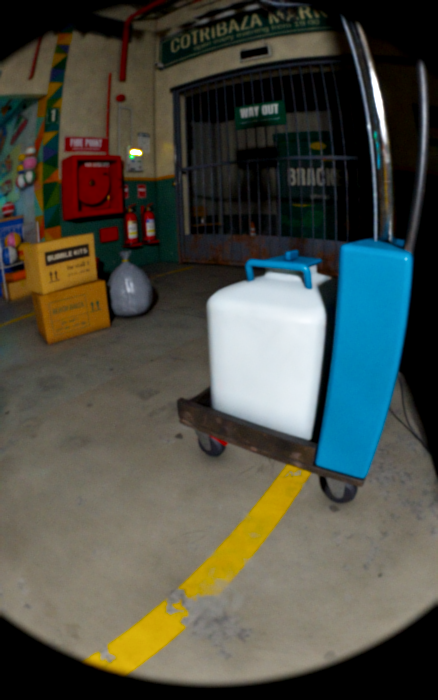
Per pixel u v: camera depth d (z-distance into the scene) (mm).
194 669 275
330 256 2939
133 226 3636
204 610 408
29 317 2192
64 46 2055
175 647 323
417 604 313
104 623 357
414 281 2549
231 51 2594
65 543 535
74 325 1724
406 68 1646
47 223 2870
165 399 1120
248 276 730
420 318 1840
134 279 1941
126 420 1001
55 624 325
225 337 691
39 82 2102
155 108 3510
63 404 1084
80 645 293
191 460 824
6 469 731
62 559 491
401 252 403
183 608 411
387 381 469
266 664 278
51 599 383
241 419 709
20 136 2786
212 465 804
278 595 430
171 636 347
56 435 910
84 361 1430
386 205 548
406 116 1950
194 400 837
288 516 623
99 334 1762
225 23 2370
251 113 2797
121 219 3660
